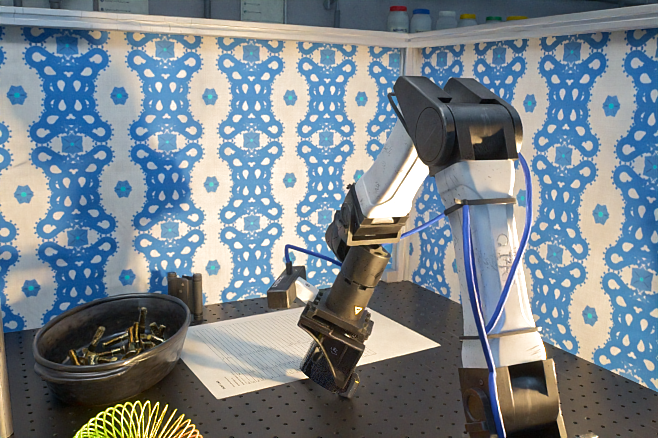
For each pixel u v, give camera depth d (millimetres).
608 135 988
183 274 1273
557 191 1089
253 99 1276
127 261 1214
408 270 1506
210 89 1230
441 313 1282
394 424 843
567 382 974
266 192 1327
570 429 834
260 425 834
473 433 582
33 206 1116
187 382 954
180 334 955
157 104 1187
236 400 901
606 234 1006
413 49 1403
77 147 1134
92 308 1083
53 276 1154
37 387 924
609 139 987
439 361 1048
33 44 1069
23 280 1130
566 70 1051
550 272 1117
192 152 1236
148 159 1198
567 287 1085
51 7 1696
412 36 1372
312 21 2215
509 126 619
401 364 1034
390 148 750
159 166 1210
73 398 853
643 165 938
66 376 823
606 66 981
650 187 931
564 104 1060
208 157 1253
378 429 829
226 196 1286
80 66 1111
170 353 938
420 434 818
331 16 2247
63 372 827
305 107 1334
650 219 935
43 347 932
